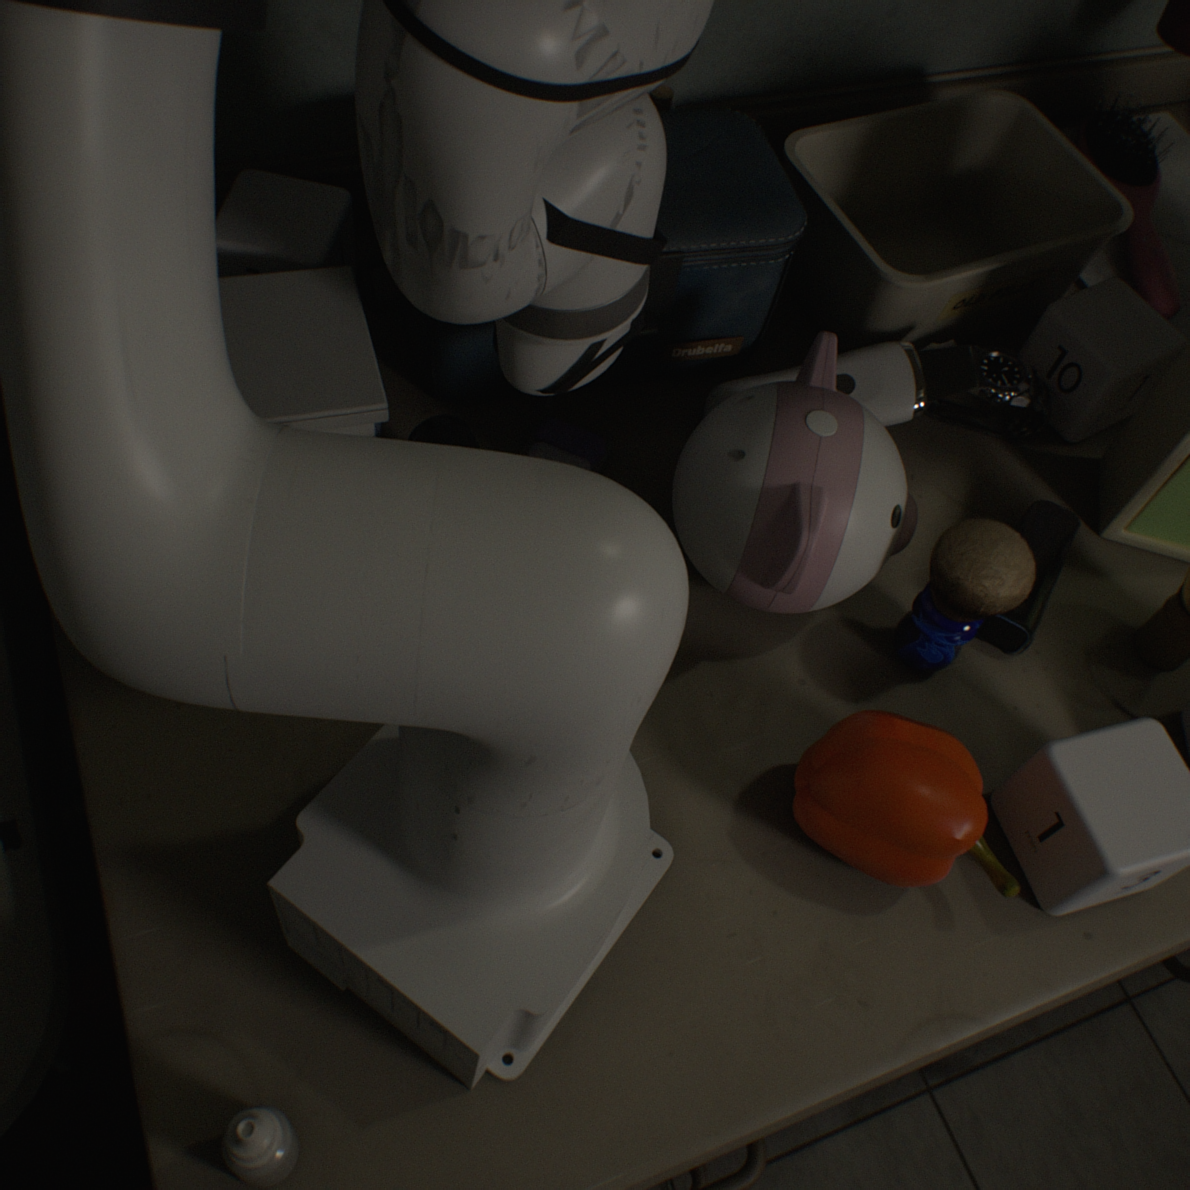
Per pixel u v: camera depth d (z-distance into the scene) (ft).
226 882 1.691
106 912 1.647
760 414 1.830
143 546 0.910
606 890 1.512
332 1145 1.527
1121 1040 4.690
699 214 2.056
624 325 1.731
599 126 1.439
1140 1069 4.637
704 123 2.201
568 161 1.435
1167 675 2.133
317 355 1.916
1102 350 2.260
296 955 1.650
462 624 0.955
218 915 1.664
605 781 1.231
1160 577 2.257
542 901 1.476
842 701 2.004
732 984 1.715
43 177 0.773
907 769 1.674
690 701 1.962
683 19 1.226
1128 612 2.199
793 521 1.738
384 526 0.953
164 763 1.774
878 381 2.192
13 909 1.878
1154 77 3.049
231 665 0.960
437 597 0.949
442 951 1.440
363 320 1.973
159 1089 1.534
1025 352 2.404
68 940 4.329
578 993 1.665
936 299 2.282
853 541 1.808
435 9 1.113
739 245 2.054
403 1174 1.521
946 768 1.694
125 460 0.883
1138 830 1.701
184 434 0.919
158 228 0.845
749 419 1.833
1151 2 2.890
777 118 2.669
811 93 2.692
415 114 1.199
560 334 1.691
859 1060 1.682
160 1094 1.531
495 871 1.355
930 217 2.740
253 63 2.140
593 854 1.520
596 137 1.438
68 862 4.482
